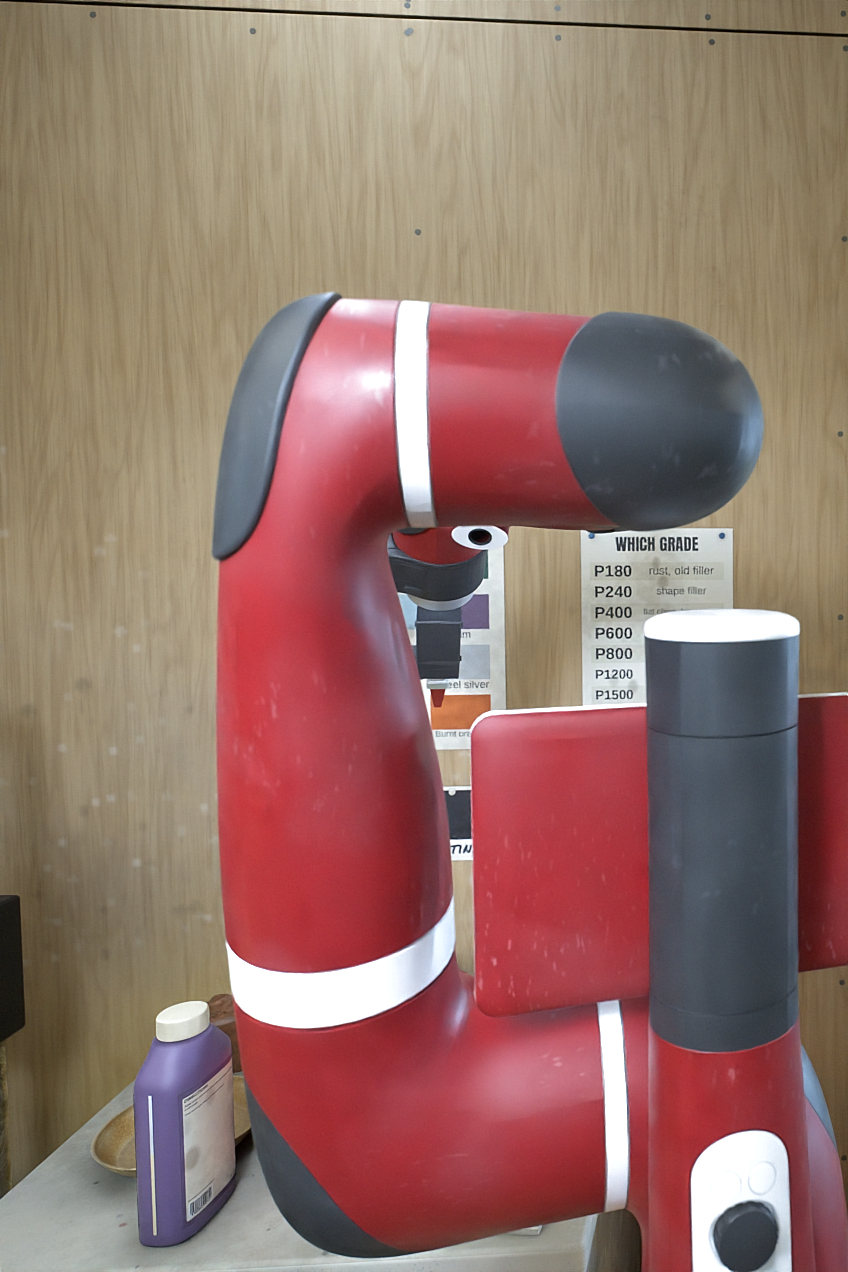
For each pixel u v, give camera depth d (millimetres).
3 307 1202
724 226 1268
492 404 392
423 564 828
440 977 483
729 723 449
